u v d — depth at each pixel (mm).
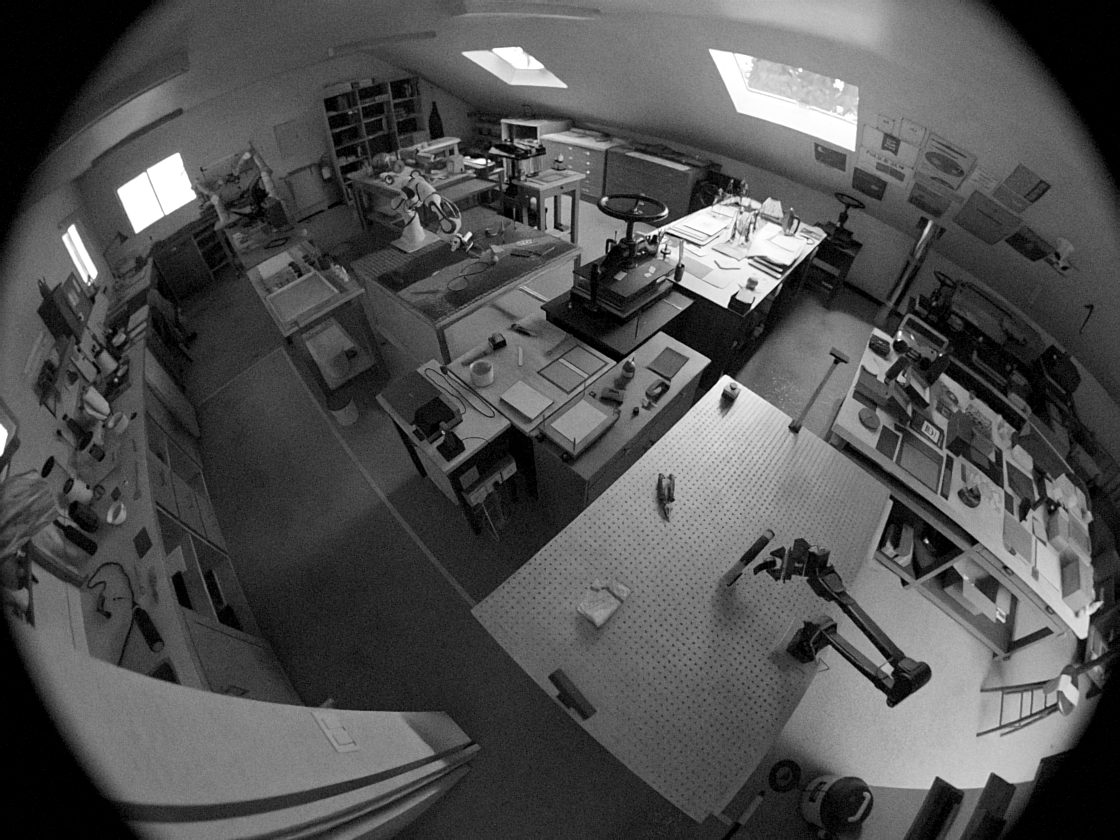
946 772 1184
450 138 5158
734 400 1878
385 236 4779
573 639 1208
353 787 616
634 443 1939
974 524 1396
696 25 1981
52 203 1412
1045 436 1534
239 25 690
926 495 1559
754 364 3253
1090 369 2081
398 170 4020
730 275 2625
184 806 191
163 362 2664
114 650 841
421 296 2344
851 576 1310
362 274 2609
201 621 1199
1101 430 2167
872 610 1929
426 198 2270
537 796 1409
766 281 2609
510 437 2396
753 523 1472
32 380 1065
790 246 2822
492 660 1833
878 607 1936
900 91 1490
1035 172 1108
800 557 1028
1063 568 1137
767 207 3144
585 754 1548
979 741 1235
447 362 2414
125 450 1470
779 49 1823
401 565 2130
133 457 1446
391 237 4745
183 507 1680
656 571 1358
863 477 1600
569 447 1698
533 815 1346
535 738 1594
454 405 1756
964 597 1703
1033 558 1228
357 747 698
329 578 2041
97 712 168
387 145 5759
